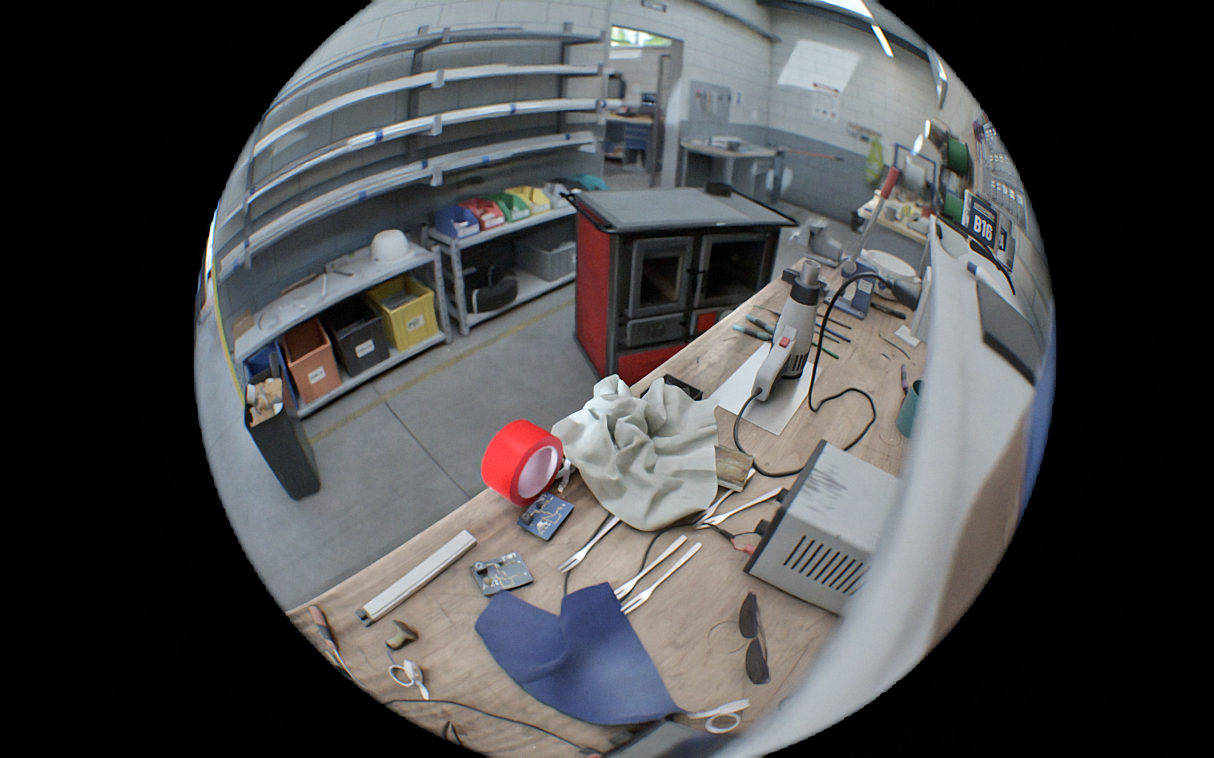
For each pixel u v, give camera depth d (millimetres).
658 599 473
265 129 1022
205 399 1567
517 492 542
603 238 1880
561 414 2056
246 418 1098
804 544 413
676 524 571
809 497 425
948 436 161
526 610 443
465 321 2503
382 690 247
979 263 471
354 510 1425
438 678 322
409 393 2083
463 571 479
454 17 1716
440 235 2370
